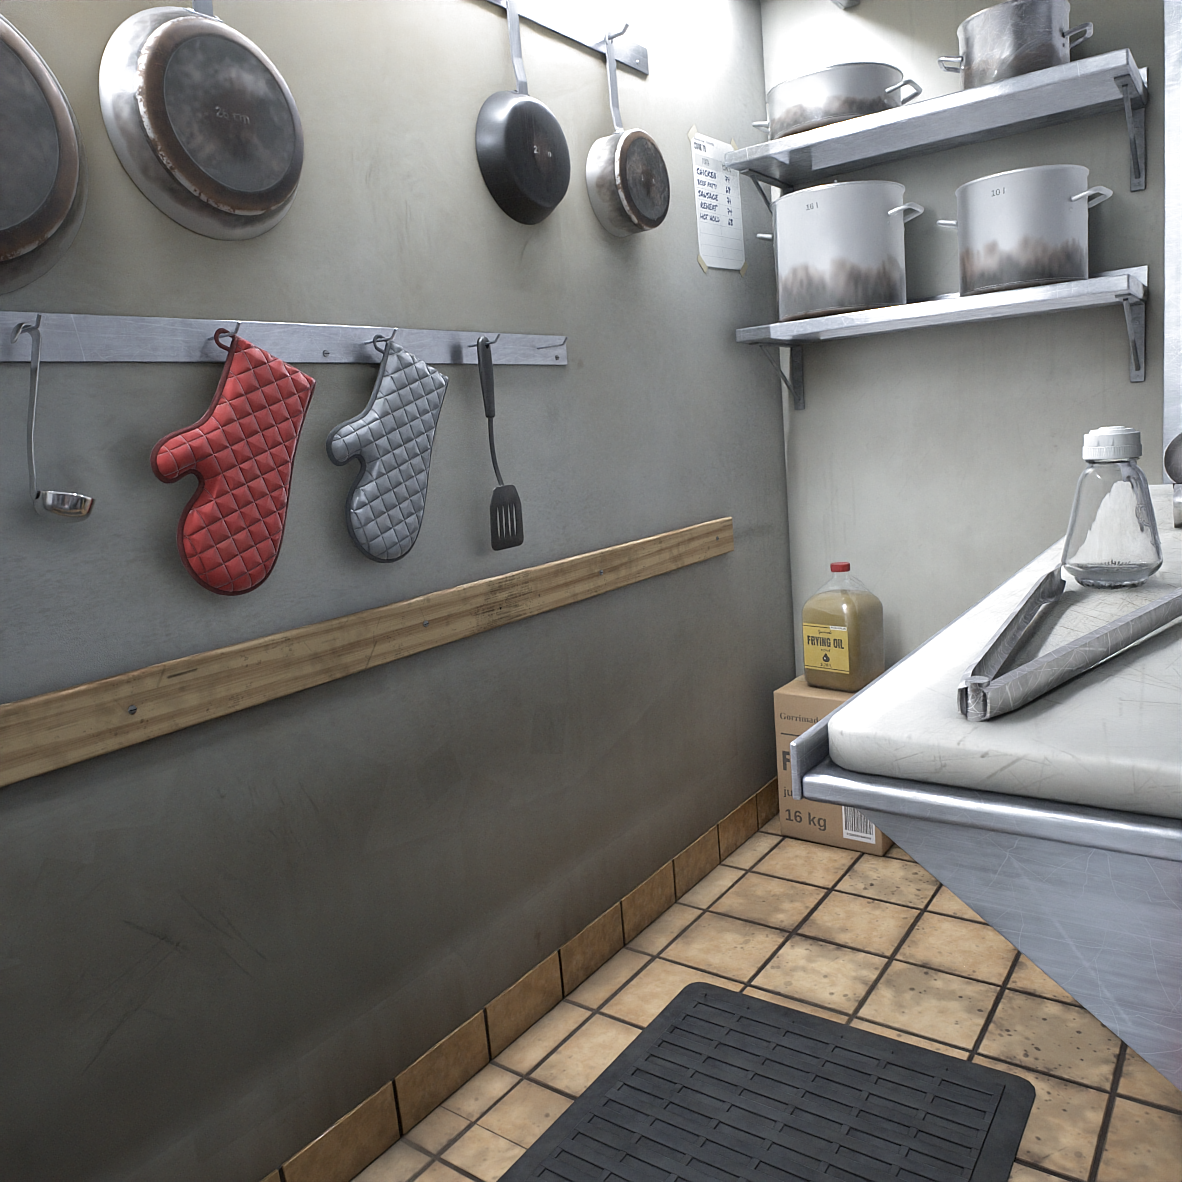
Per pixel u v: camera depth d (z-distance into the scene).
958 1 1.987
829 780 0.393
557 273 1.642
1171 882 0.331
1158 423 1.919
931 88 2.052
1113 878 0.342
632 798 1.887
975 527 2.173
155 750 1.074
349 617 1.275
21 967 0.961
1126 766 0.333
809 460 2.381
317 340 1.232
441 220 1.413
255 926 1.189
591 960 1.778
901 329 2.119
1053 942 0.359
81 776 1.007
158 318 1.056
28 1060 0.968
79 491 0.996
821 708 2.177
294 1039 1.241
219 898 1.146
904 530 2.272
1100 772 0.338
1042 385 2.034
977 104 1.749
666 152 1.916
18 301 0.940
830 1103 1.381
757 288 2.264
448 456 1.441
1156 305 1.883
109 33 1.002
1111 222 1.901
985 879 0.370
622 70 1.781
